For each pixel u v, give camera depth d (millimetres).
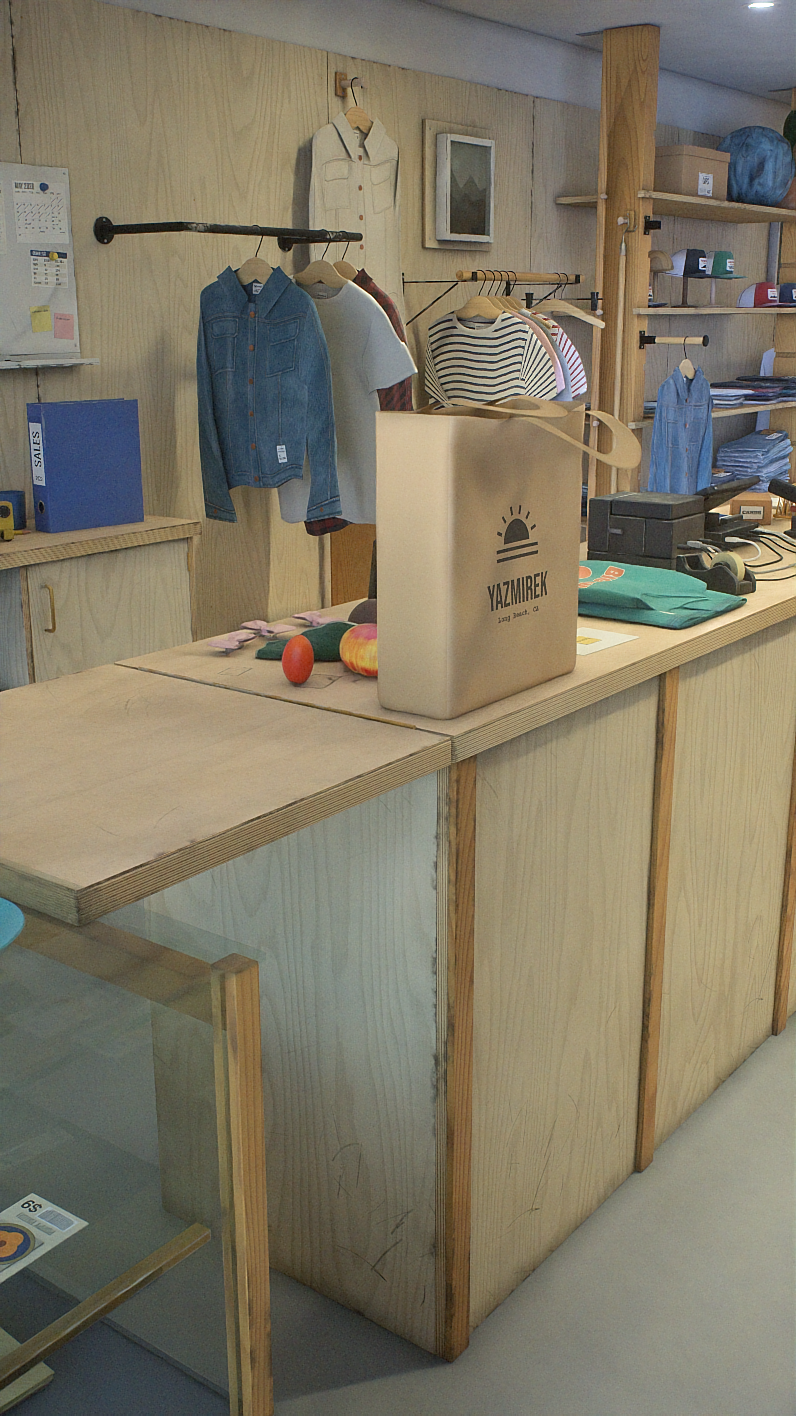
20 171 3556
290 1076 2059
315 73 4357
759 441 6848
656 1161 2457
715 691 2366
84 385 3840
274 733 1722
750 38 5375
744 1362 1989
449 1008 1837
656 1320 2071
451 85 4907
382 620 1792
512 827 1898
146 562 3621
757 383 6548
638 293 5341
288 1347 2019
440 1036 1858
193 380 4160
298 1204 2113
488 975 1912
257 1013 1126
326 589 4816
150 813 1450
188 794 1506
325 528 4422
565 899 2056
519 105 5252
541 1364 1986
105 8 3690
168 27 3867
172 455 4143
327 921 1939
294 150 4339
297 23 4272
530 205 5419
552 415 1761
